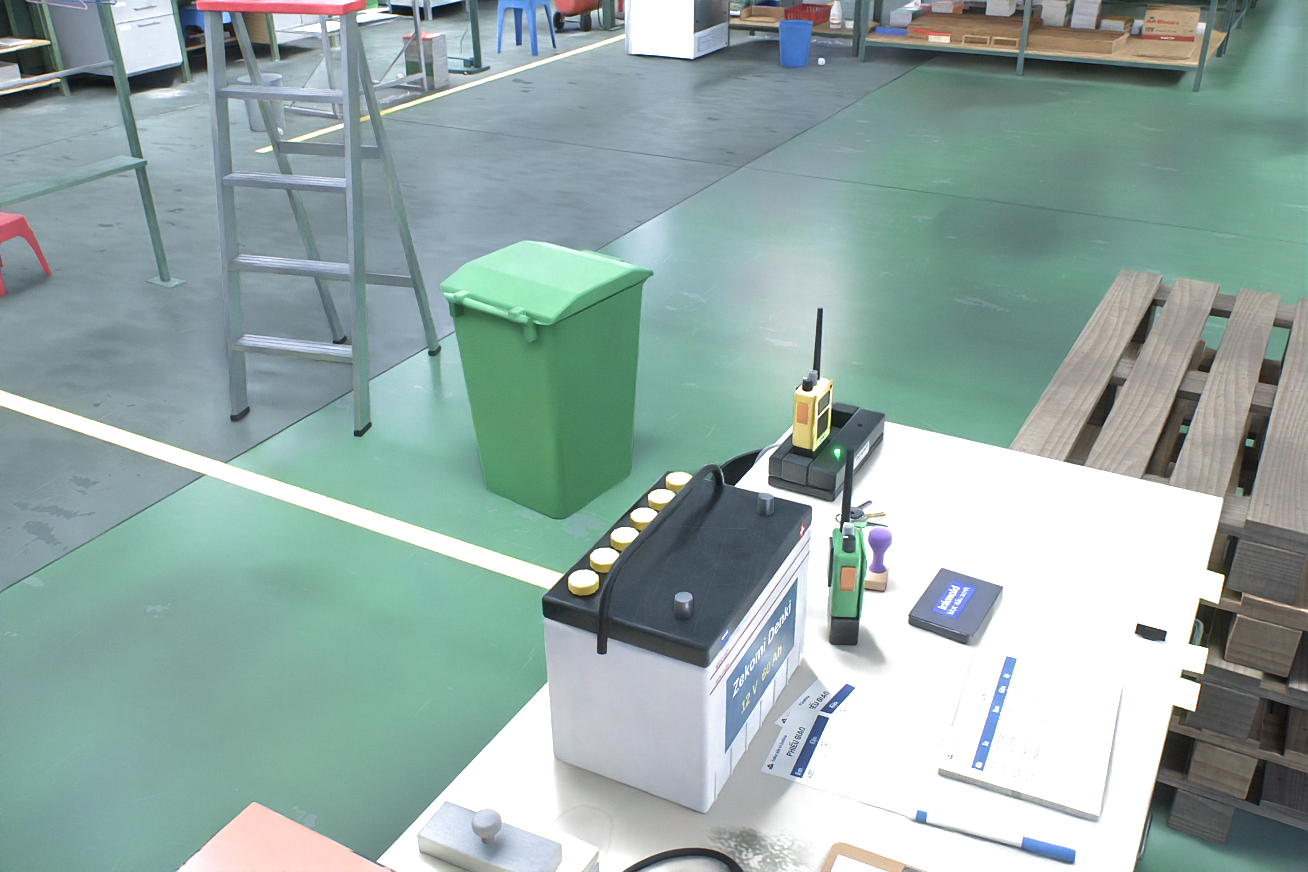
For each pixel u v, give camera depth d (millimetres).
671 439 3602
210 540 3137
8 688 2617
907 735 1178
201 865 787
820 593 1392
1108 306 2682
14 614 2858
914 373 3995
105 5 4318
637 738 1082
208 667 2673
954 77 8221
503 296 2952
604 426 3209
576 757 1136
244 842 804
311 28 7382
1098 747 1149
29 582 2976
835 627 1291
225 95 3452
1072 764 1129
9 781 2366
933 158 6378
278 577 2982
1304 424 2169
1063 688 1225
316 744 2449
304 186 3461
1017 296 4599
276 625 2807
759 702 1166
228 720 2517
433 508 3266
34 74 8270
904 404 3791
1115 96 7640
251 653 2715
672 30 8815
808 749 1162
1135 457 2068
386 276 3994
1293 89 7756
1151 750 1156
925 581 1410
